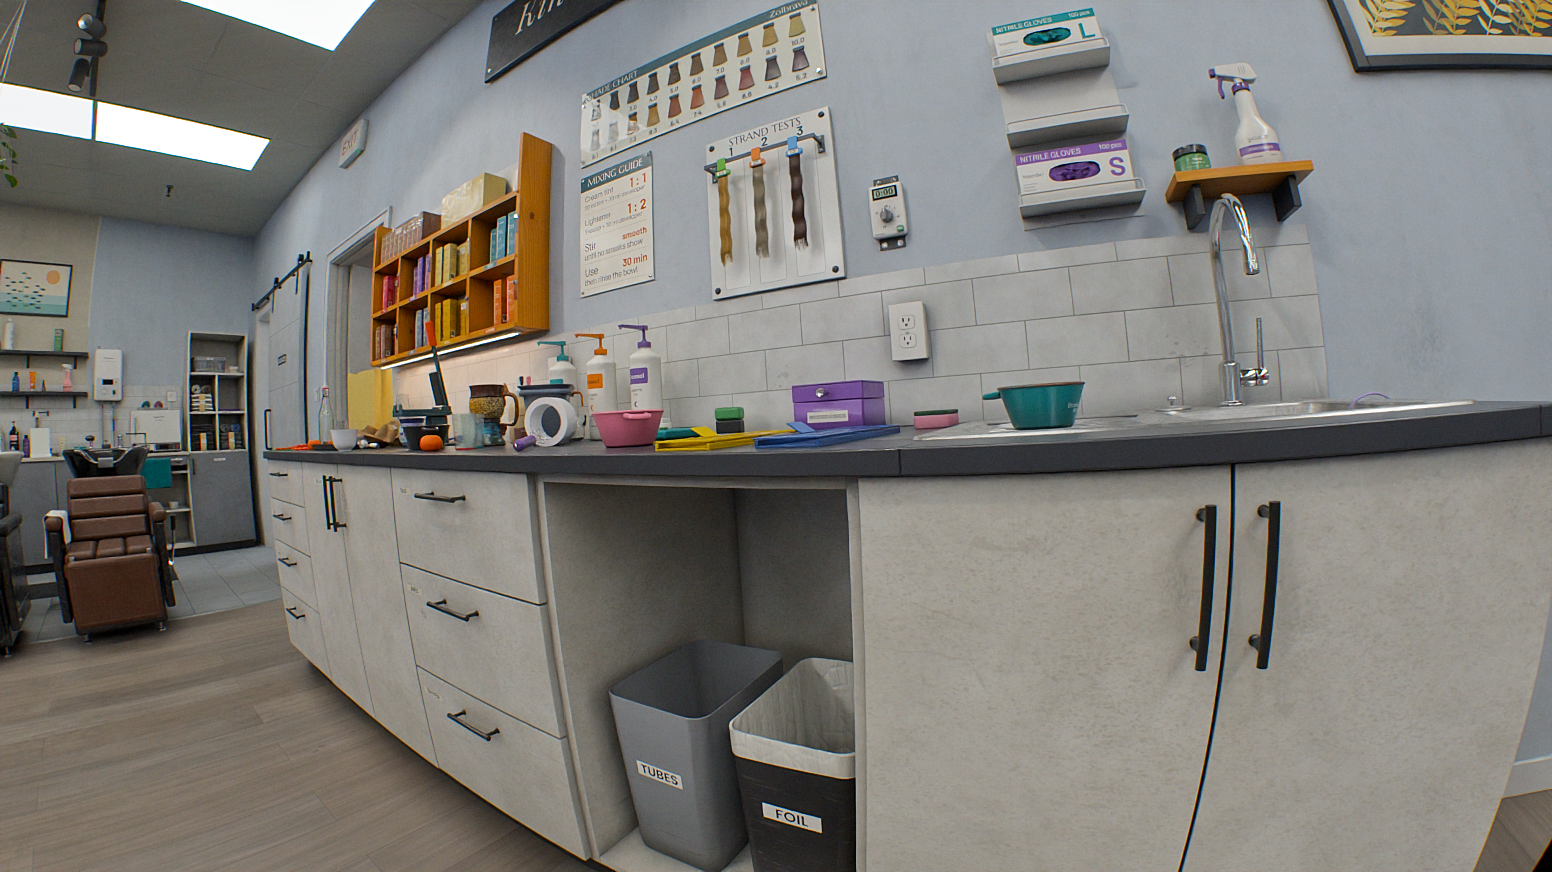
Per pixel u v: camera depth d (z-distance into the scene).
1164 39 0.892
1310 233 0.778
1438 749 0.276
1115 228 0.975
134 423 3.013
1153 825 0.425
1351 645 0.345
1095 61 0.947
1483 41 0.504
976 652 0.534
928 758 0.553
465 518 0.977
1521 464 0.259
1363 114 0.693
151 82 1.828
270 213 3.812
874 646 0.589
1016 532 0.518
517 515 0.892
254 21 1.755
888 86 1.203
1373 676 0.329
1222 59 0.835
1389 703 0.315
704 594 1.241
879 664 0.586
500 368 1.884
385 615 1.201
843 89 1.259
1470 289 0.600
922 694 0.560
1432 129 0.614
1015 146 1.058
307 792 1.025
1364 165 0.705
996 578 0.527
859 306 1.239
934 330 1.157
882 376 1.214
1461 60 0.538
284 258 3.509
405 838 0.945
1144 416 0.809
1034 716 0.500
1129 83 0.940
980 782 0.523
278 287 3.442
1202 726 0.414
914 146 1.177
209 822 0.796
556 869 0.924
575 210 1.709
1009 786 0.506
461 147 2.097
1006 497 0.524
